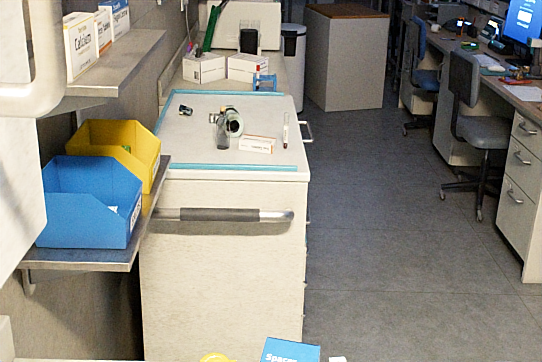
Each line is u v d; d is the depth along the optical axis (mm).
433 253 3113
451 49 4125
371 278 2874
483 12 4803
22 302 963
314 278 2857
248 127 1686
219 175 1393
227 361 843
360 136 4770
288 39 4887
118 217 900
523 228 2897
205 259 1471
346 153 4410
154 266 1474
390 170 4137
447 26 4878
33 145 241
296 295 1516
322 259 3019
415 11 5365
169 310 1520
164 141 1559
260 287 1504
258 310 1528
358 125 5026
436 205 3647
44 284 1062
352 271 2926
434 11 5230
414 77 4698
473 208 3626
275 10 2937
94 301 1393
